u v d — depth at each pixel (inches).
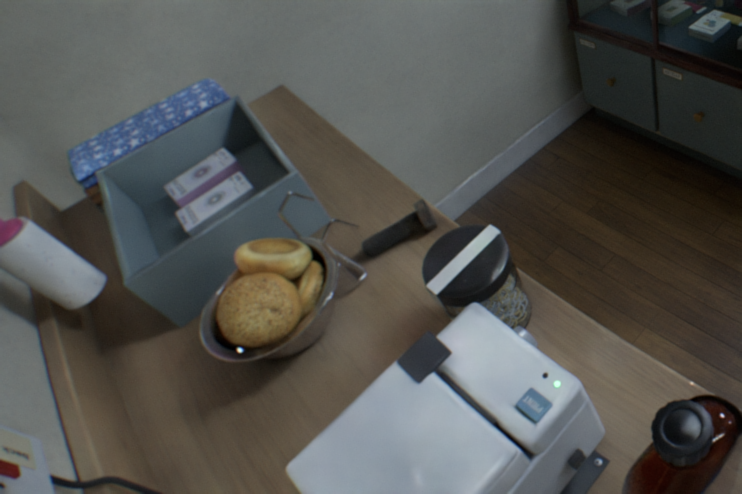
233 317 14.47
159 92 32.37
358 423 11.43
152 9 30.15
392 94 53.49
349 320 19.09
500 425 12.58
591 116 86.90
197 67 34.41
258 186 24.04
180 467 13.74
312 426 15.64
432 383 12.53
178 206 22.51
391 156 56.24
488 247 17.83
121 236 17.26
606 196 73.52
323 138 27.74
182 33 32.57
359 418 11.53
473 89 64.37
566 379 13.52
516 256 64.83
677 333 58.14
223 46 35.75
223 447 14.52
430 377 12.67
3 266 12.59
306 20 41.61
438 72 58.29
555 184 74.82
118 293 18.51
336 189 24.67
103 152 20.99
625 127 84.77
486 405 12.74
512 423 12.43
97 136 21.97
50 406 12.09
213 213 21.02
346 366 17.57
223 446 14.54
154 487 12.82
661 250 66.93
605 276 63.47
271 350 15.62
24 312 14.17
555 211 70.96
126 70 29.84
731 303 61.46
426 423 11.70
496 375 13.39
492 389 13.06
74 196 27.32
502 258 17.50
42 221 18.94
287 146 27.07
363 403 11.85
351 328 18.83
